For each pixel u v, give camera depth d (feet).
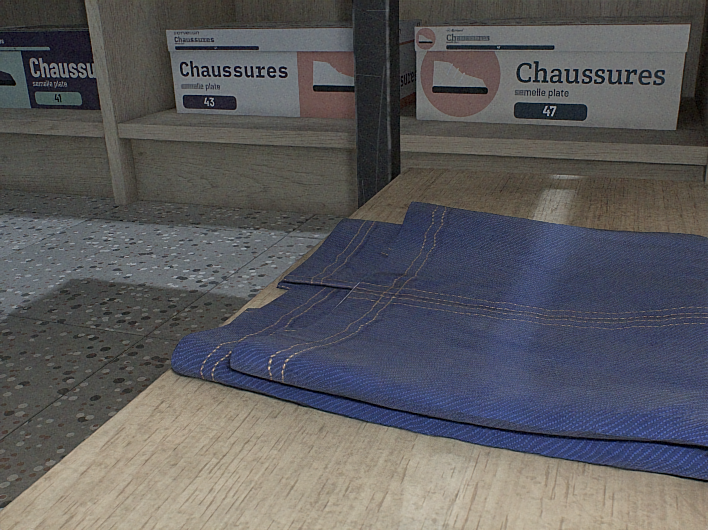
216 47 3.543
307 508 0.731
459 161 3.076
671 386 0.797
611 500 0.728
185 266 2.814
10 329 2.337
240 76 3.556
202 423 0.879
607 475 0.764
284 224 3.266
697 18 3.588
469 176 1.934
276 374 0.867
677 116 2.922
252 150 3.398
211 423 0.878
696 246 1.192
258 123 3.384
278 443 0.836
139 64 3.620
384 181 1.989
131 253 2.972
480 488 0.751
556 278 1.178
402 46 3.579
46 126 3.656
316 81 3.422
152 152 3.592
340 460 0.802
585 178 1.878
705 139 2.764
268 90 3.527
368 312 1.089
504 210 1.642
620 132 2.935
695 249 1.182
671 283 1.089
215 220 3.355
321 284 1.206
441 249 1.300
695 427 0.713
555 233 1.295
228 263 2.829
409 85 3.741
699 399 0.761
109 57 3.413
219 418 0.888
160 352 2.155
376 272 1.235
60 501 0.753
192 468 0.797
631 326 0.992
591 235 1.278
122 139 3.555
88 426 1.801
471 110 3.239
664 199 1.683
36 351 2.187
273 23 3.870
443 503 0.731
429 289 1.154
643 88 2.937
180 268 2.795
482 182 1.873
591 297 1.106
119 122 3.523
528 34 3.035
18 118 3.737
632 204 1.655
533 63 3.071
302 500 0.742
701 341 0.903
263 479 0.776
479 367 0.898
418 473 0.777
